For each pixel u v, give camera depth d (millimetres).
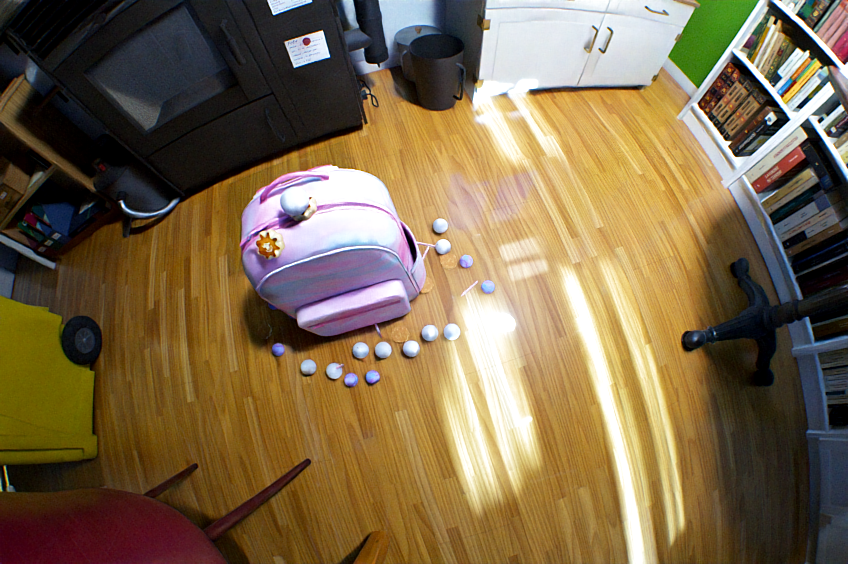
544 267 878
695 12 792
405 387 802
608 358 801
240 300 880
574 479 716
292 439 768
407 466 746
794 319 521
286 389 806
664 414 746
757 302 675
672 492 676
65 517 154
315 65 701
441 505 714
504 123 1030
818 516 481
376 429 774
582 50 846
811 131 513
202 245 941
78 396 705
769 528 566
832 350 551
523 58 862
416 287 772
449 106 1039
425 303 860
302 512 710
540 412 772
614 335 817
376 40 831
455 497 719
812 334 653
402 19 933
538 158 983
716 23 728
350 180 483
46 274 972
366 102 1082
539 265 880
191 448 756
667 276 858
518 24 723
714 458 689
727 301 826
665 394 762
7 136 422
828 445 517
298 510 712
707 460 691
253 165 1023
